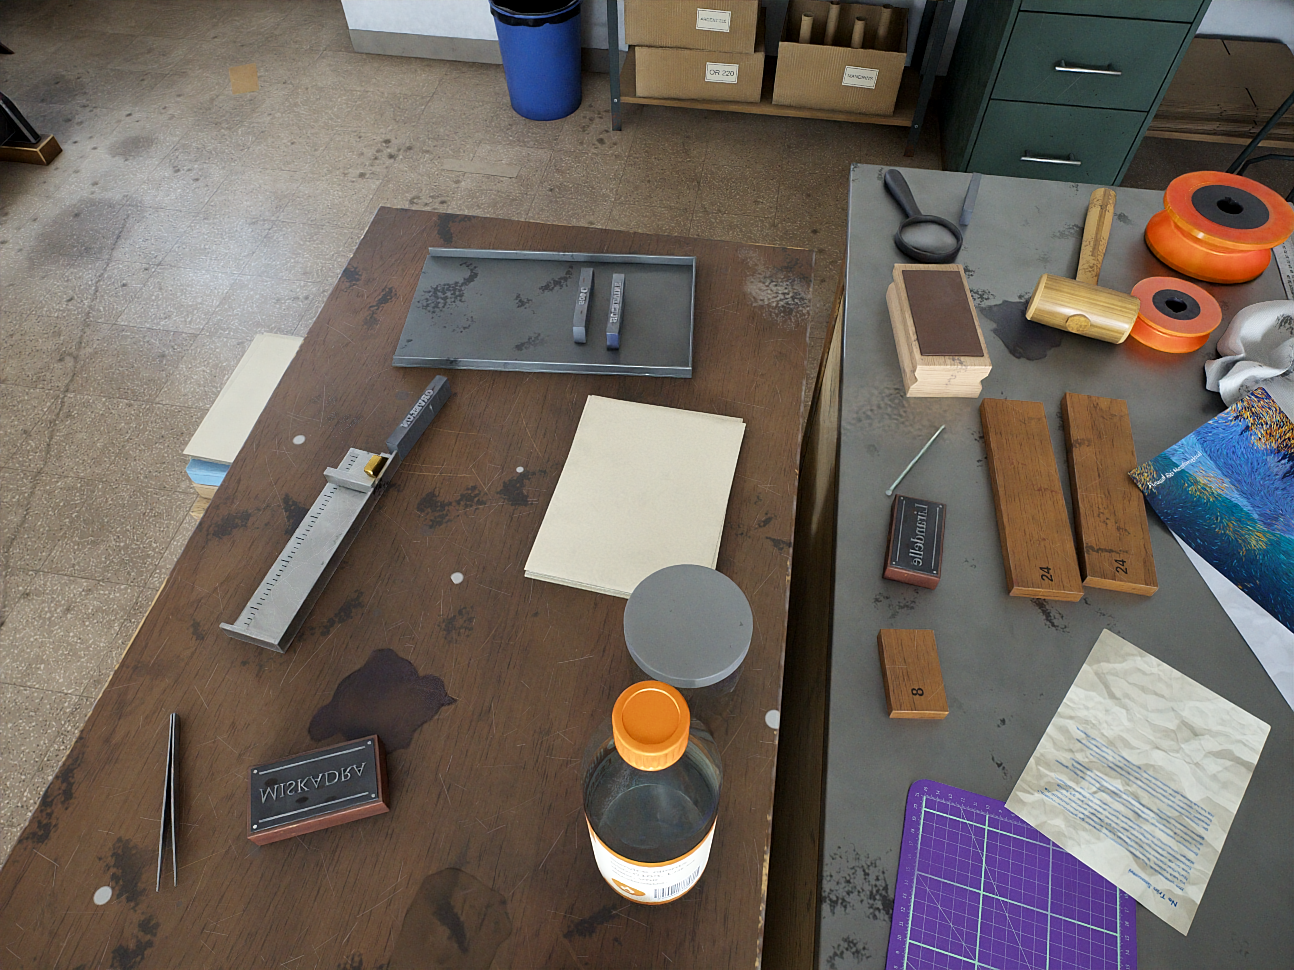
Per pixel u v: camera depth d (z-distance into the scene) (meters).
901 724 0.740
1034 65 2.225
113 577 1.867
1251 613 0.801
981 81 2.352
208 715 0.643
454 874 0.576
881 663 0.770
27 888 0.572
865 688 0.759
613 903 0.565
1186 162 2.771
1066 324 0.994
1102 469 0.883
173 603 0.699
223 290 2.419
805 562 1.358
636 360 0.857
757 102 2.769
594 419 0.805
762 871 0.577
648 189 2.694
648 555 0.716
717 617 0.565
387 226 0.990
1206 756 0.721
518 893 0.569
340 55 3.193
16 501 1.988
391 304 0.911
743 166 2.766
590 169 2.759
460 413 0.820
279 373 1.868
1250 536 0.851
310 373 0.852
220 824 0.596
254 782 0.590
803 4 2.774
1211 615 0.801
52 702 1.698
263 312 2.365
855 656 0.777
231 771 0.618
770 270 0.942
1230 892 0.660
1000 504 0.858
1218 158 2.783
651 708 0.390
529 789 0.610
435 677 0.660
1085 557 0.821
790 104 2.752
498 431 0.806
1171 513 0.864
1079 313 0.984
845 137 2.862
